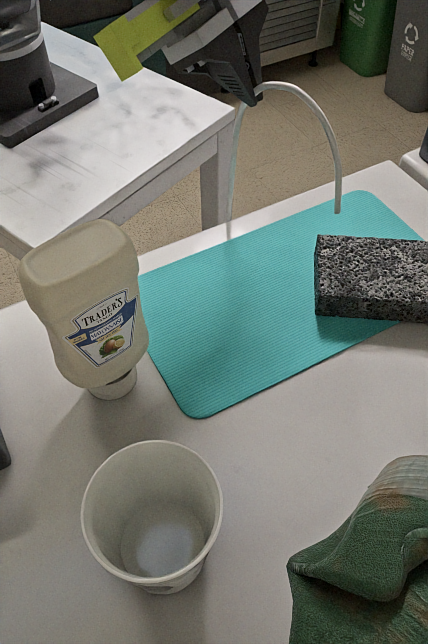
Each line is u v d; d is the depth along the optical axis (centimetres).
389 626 28.8
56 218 56.2
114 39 35.1
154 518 36.9
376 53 236.0
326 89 239.5
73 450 40.6
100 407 42.8
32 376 44.5
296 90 40.6
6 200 57.9
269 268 51.2
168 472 33.7
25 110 65.3
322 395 43.3
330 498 38.4
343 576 29.5
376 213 55.7
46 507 38.1
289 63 252.9
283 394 43.4
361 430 41.5
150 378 44.3
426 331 47.1
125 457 31.6
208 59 38.8
